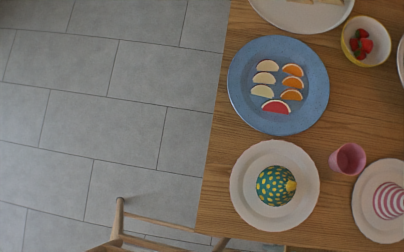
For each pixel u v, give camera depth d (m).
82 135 1.667
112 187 1.631
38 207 1.614
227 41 0.949
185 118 1.680
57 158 1.650
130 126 1.674
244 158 0.889
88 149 1.657
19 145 1.659
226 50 0.945
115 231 1.143
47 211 1.612
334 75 0.936
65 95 1.697
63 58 1.726
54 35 1.746
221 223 0.878
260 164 0.900
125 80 1.708
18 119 1.679
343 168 0.895
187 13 1.761
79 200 1.621
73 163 1.647
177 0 1.772
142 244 1.088
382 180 0.893
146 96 1.696
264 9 0.961
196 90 1.700
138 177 1.638
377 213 0.871
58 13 1.765
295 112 0.912
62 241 1.591
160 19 1.756
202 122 1.677
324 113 0.920
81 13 1.763
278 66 0.921
